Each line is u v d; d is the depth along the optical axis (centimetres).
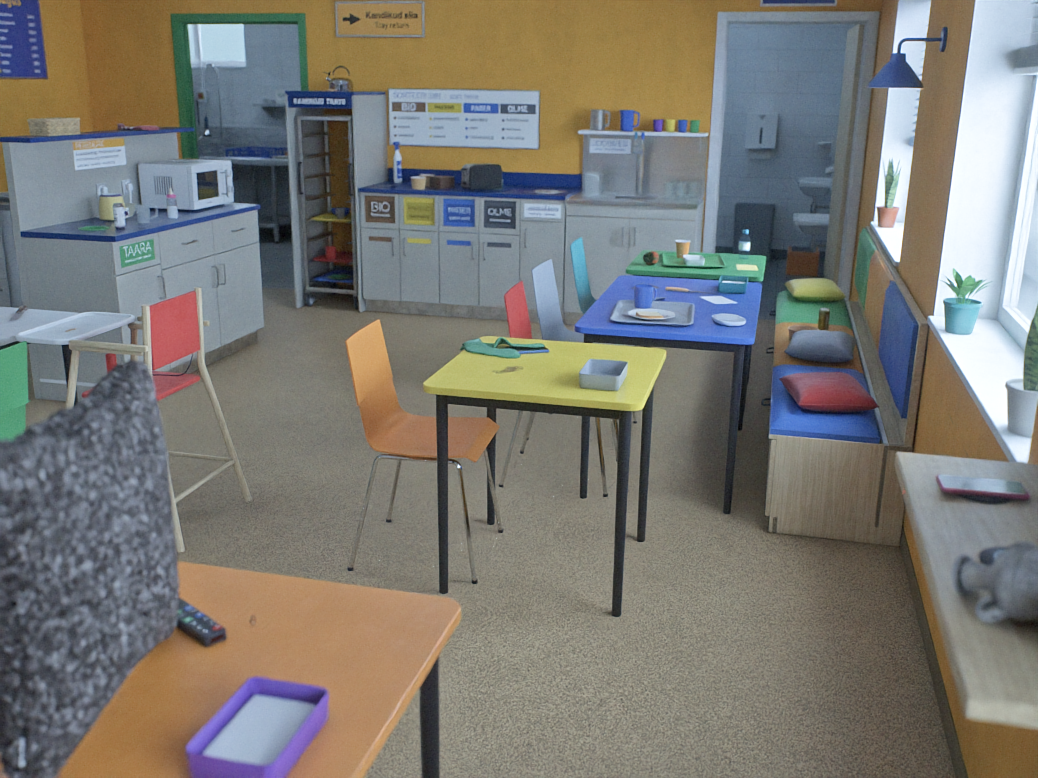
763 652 313.1
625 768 259.0
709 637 321.2
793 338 477.3
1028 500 183.1
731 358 652.1
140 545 144.9
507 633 321.9
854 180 713.8
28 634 130.9
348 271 814.8
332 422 519.2
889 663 308.0
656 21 717.5
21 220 523.6
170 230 560.5
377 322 373.1
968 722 249.8
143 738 147.9
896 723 278.9
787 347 468.8
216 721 145.3
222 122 1139.7
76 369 368.5
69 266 522.4
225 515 406.5
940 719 280.9
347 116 780.5
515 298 440.5
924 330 362.2
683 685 295.3
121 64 825.3
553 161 762.3
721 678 299.0
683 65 721.2
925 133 416.3
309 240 773.0
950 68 365.5
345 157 801.0
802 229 865.0
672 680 297.7
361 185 747.2
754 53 986.2
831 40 966.6
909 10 570.7
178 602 167.1
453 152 778.9
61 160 548.9
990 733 227.5
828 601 344.7
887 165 595.7
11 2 745.9
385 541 385.4
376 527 397.4
